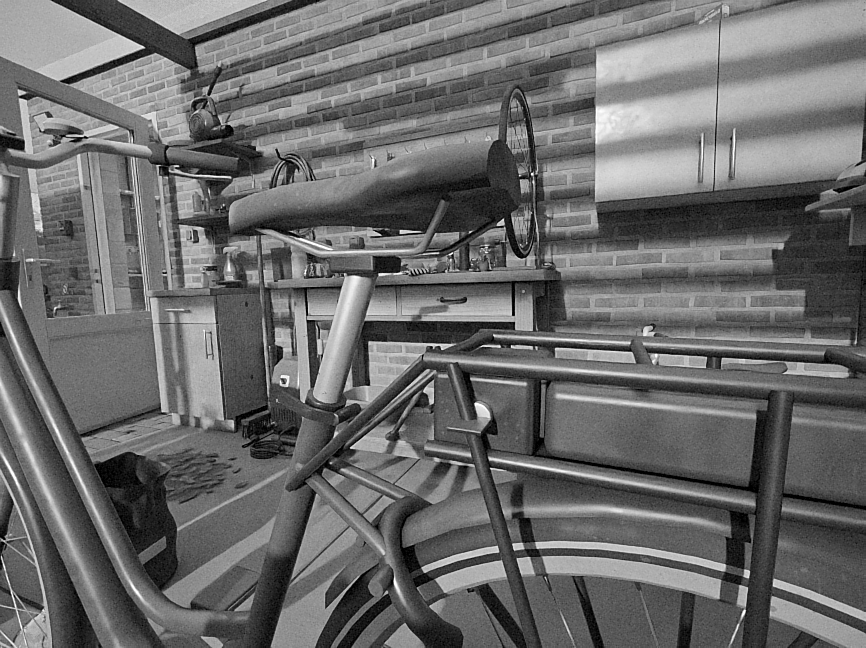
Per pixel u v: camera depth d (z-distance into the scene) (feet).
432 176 0.775
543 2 6.250
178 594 3.851
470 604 3.630
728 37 4.643
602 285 6.345
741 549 0.845
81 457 1.848
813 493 0.696
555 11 6.204
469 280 5.263
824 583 0.792
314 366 6.725
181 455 7.054
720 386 0.681
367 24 7.404
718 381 0.683
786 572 0.812
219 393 7.858
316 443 1.264
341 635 1.275
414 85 7.170
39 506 1.879
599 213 6.235
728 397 0.756
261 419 7.976
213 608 2.148
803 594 0.801
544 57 6.334
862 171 3.866
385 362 7.990
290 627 3.442
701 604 3.553
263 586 1.406
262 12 8.059
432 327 7.519
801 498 0.727
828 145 4.413
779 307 5.533
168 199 9.827
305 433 1.262
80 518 1.894
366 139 7.643
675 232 5.897
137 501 3.705
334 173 7.974
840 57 4.304
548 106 6.381
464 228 1.281
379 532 1.132
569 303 6.555
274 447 7.190
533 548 1.004
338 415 1.204
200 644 2.006
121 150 2.357
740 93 4.655
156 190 14.025
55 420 1.856
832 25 4.301
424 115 7.165
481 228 1.194
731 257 5.669
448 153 0.802
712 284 5.791
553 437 0.854
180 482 6.060
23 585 4.031
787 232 5.411
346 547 4.475
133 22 7.855
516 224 6.744
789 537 0.798
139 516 3.744
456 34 6.799
